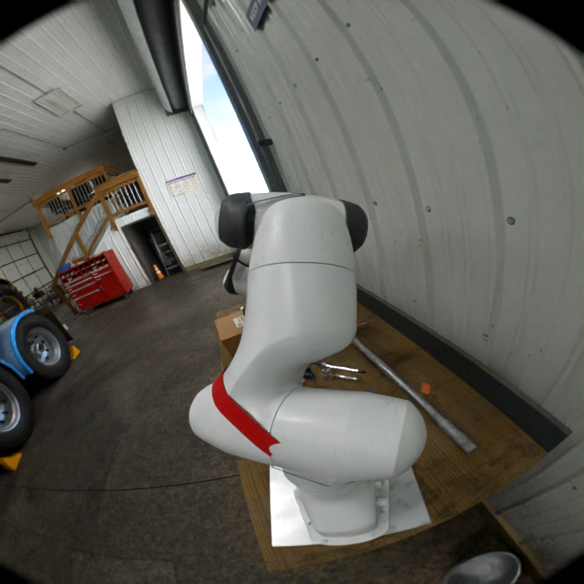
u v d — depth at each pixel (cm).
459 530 58.0
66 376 283.3
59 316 660.0
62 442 163.4
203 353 259.9
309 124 78.2
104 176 546.2
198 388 208.8
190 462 136.5
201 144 492.5
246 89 106.2
